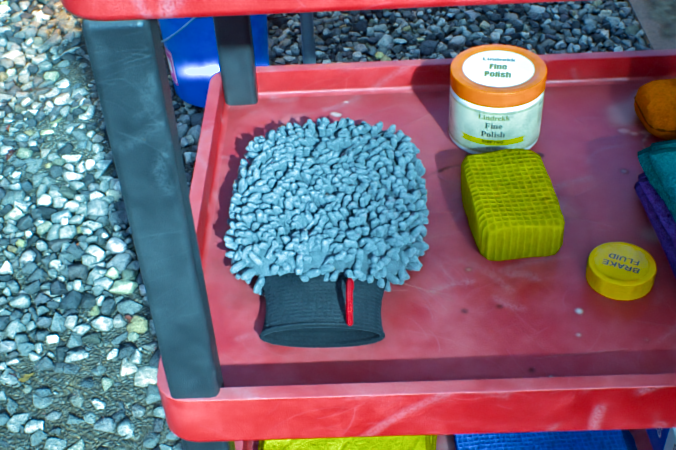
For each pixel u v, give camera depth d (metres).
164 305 0.620
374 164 0.867
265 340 0.749
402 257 0.784
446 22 2.136
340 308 0.750
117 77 0.508
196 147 1.813
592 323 0.759
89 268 1.588
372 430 0.702
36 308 1.499
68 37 2.174
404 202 0.823
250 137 0.978
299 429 0.701
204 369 0.661
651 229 0.841
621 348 0.738
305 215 0.810
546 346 0.743
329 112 1.006
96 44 0.495
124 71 0.506
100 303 1.508
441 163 0.929
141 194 0.560
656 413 0.690
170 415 0.700
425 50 2.052
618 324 0.757
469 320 0.768
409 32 2.126
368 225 0.808
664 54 1.007
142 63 0.503
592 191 0.886
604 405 0.684
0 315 1.508
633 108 0.986
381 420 0.694
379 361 0.739
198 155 0.906
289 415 0.691
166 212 0.569
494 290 0.793
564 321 0.762
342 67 1.017
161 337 0.640
